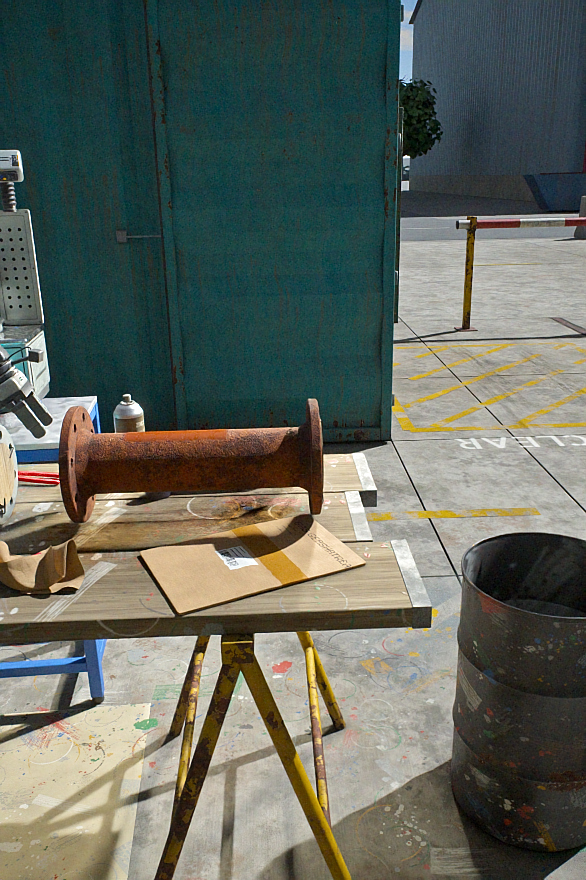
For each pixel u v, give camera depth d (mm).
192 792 1288
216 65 3490
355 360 3968
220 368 3950
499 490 3468
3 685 2200
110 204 3716
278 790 1802
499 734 1566
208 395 3979
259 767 1873
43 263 3829
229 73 3503
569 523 3129
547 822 1587
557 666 1461
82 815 1742
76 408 1383
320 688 1951
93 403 2186
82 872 1598
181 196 3664
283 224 3707
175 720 1967
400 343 6515
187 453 1370
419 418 4511
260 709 1240
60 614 1157
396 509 3295
